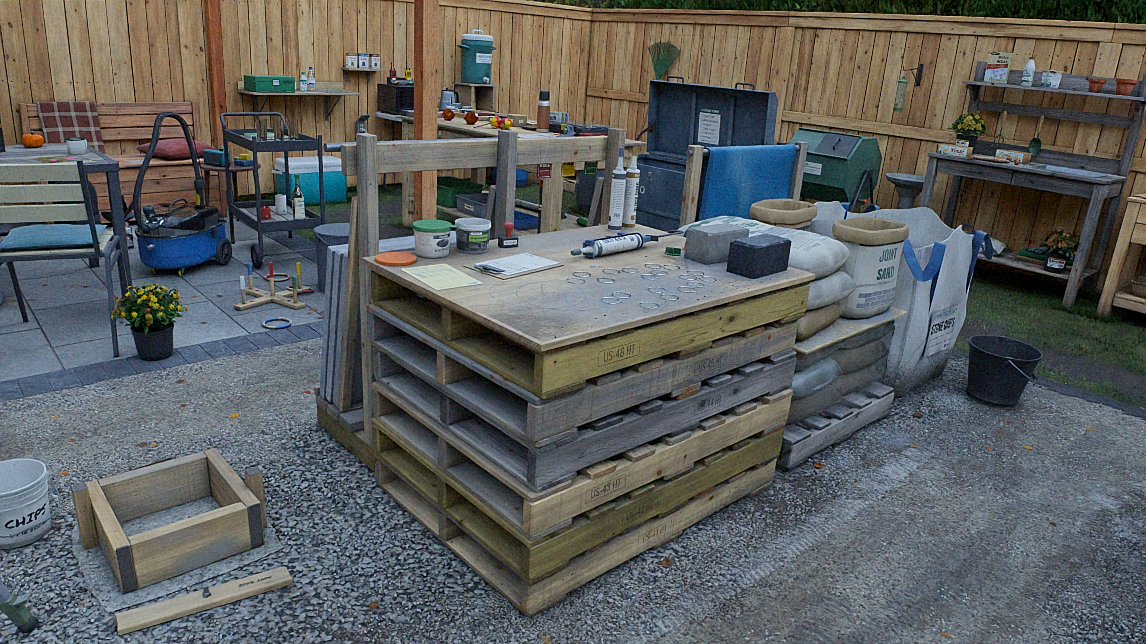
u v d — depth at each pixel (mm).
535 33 8087
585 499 1929
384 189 7315
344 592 1986
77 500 2001
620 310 1909
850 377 3060
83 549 2054
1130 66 4929
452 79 7581
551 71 8380
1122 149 5056
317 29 6538
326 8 6535
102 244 3314
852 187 5926
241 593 1923
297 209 4825
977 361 3392
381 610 1934
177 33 5811
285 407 2948
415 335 2077
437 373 2028
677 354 2052
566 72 8525
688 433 2160
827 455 2876
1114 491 2726
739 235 2451
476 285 2029
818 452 2894
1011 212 5672
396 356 2193
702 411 2192
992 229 5804
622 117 8463
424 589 2024
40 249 3183
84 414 2775
